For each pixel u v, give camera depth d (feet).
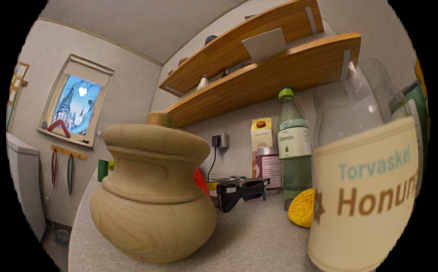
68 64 2.241
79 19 1.731
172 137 0.221
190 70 2.511
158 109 4.497
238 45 1.885
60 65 1.849
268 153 0.927
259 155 0.970
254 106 1.884
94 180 0.687
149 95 5.245
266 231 0.314
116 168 0.222
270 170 0.882
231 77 1.337
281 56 0.981
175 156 0.232
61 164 1.913
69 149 2.299
